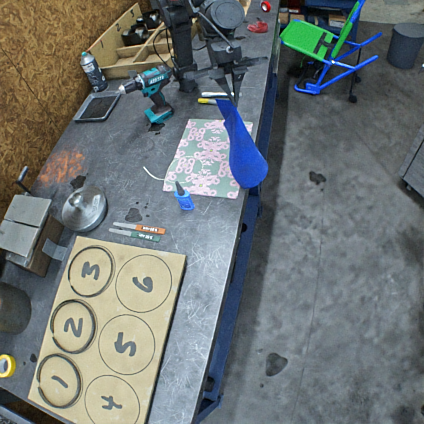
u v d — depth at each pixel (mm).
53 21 826
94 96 1107
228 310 1283
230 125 635
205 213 751
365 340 1279
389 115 1968
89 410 518
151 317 612
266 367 1316
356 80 2183
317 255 1556
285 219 1694
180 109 967
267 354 1350
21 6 700
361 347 1266
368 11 2925
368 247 1518
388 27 2671
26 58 766
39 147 932
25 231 633
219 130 879
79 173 904
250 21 1256
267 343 1377
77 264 705
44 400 527
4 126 753
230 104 591
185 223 747
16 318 626
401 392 1099
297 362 1301
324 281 1479
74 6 898
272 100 1893
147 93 863
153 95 869
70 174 910
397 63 2230
